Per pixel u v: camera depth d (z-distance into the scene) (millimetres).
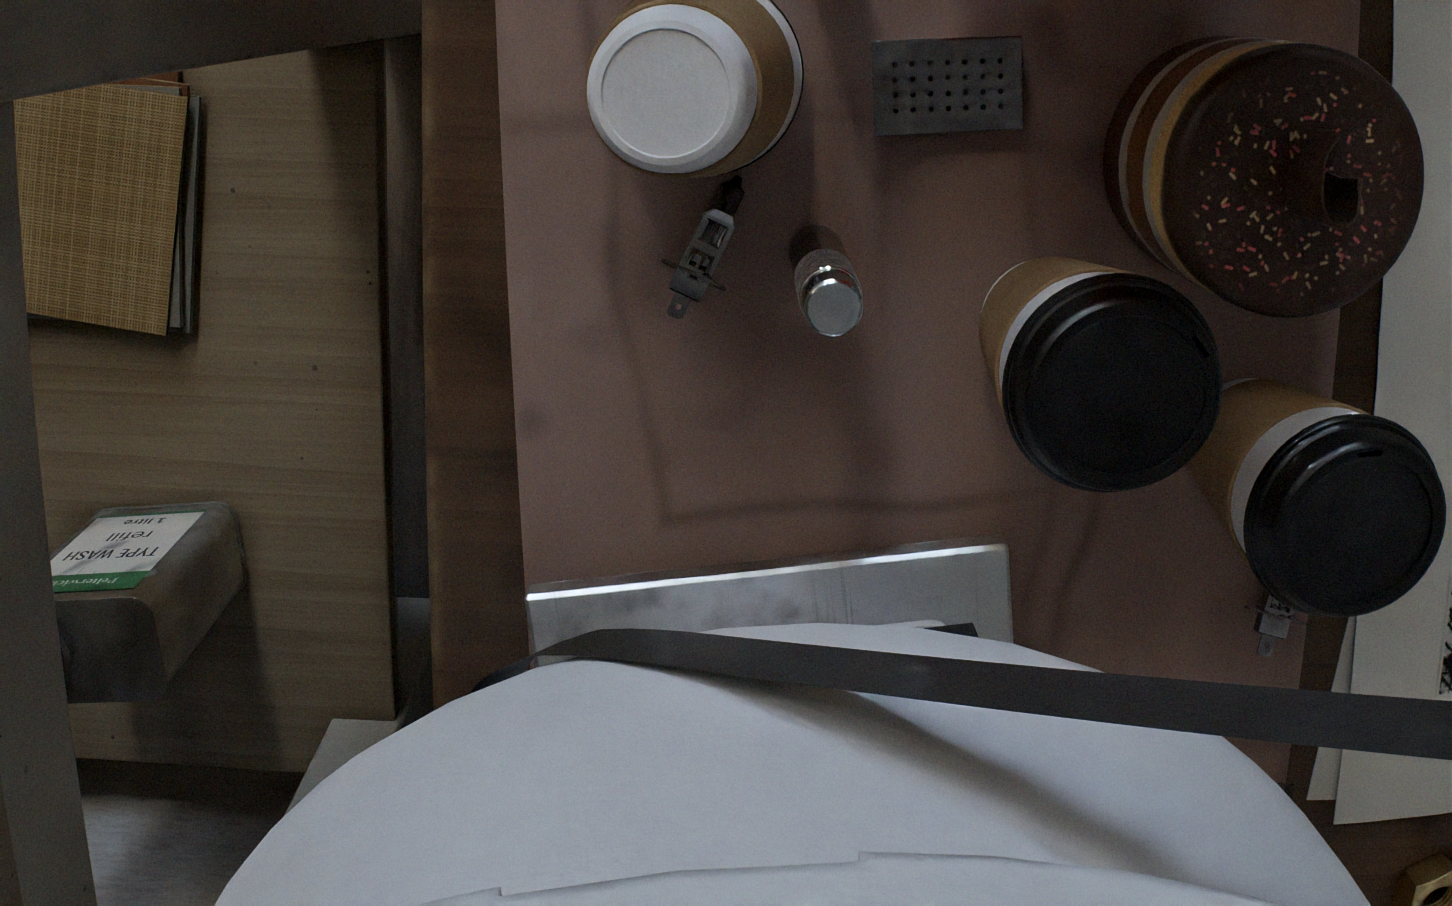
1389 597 445
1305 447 438
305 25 701
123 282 899
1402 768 581
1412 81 503
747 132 415
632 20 395
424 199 515
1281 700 56
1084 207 516
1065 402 426
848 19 496
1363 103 433
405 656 1111
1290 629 565
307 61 885
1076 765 73
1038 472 543
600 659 88
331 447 955
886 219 517
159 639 815
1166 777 75
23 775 441
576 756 75
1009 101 494
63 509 964
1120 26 499
